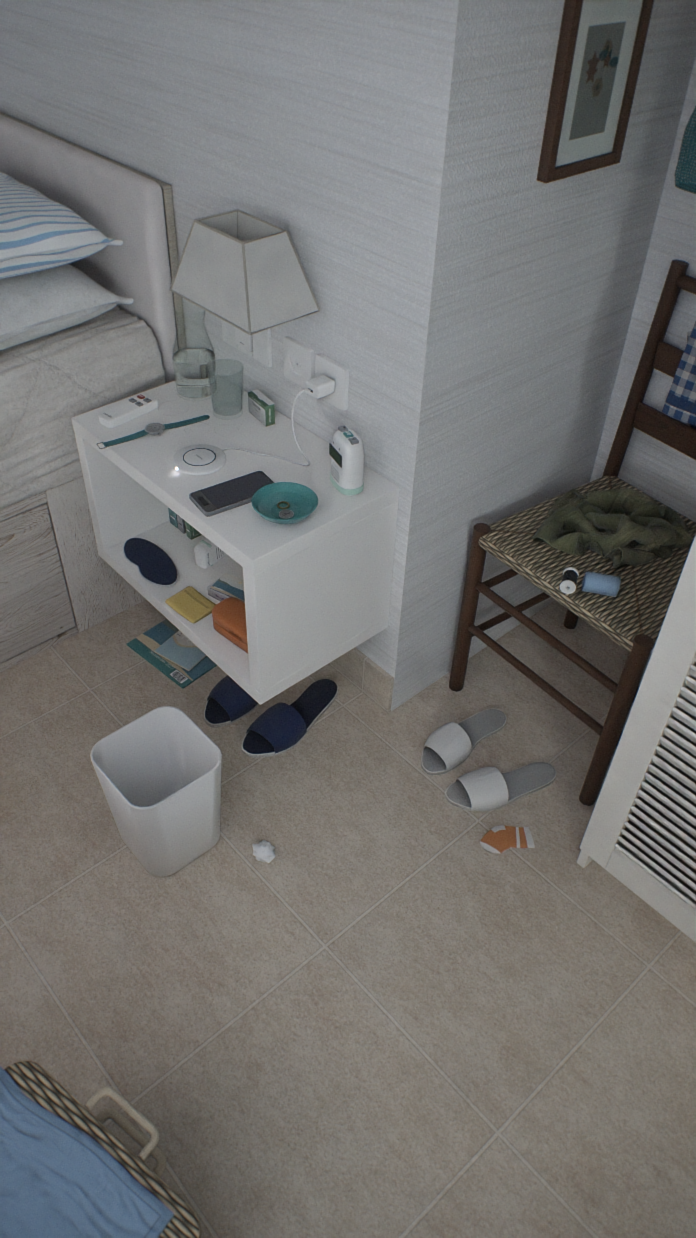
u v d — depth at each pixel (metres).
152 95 1.659
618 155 1.452
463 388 1.539
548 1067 1.436
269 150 1.483
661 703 1.343
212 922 1.611
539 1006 1.511
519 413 1.705
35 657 2.097
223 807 1.798
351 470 1.552
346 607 1.708
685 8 1.400
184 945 1.576
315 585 1.601
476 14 1.125
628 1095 1.406
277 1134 1.352
